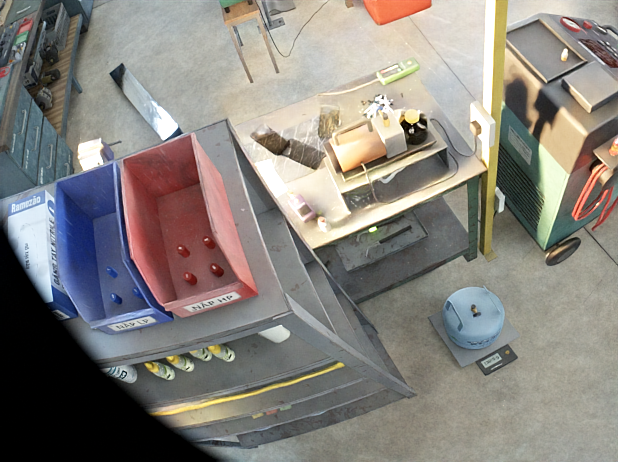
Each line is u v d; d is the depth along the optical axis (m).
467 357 1.601
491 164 1.553
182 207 0.601
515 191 1.994
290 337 0.709
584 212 1.807
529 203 1.893
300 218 1.328
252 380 0.611
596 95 1.462
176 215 0.587
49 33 2.580
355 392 1.066
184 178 0.621
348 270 1.780
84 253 0.452
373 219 1.364
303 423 1.224
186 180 0.625
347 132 1.349
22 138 1.520
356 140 1.310
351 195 1.430
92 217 0.536
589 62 1.633
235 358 0.643
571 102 1.489
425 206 2.110
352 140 1.308
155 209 0.577
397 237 1.964
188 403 0.706
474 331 1.454
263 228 0.910
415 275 1.833
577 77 1.525
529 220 1.970
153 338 0.411
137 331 0.411
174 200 0.609
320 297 1.072
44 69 2.515
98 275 0.458
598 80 1.514
